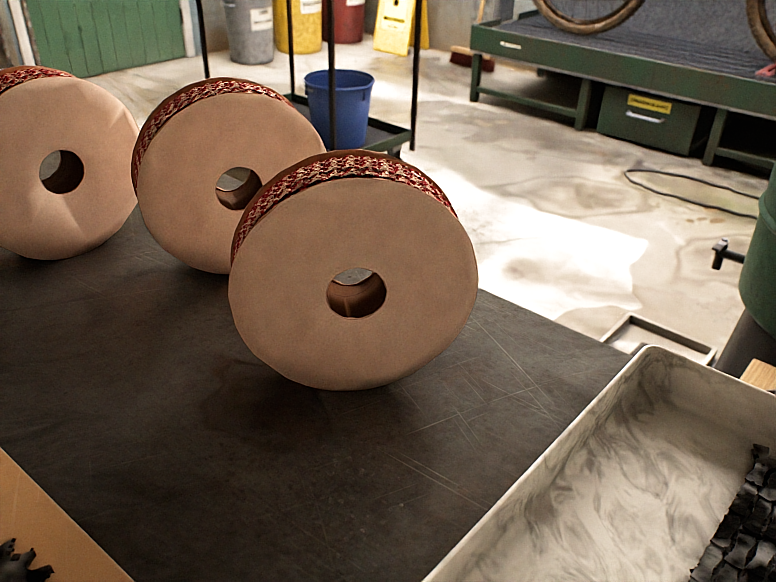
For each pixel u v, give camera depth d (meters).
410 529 0.338
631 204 2.735
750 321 1.565
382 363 0.416
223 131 0.473
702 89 2.971
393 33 4.583
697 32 3.603
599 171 3.011
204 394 0.417
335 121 2.408
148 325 0.475
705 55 3.395
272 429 0.393
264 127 0.484
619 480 0.363
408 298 0.393
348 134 2.643
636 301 2.142
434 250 0.379
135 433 0.388
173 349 0.453
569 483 0.360
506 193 2.792
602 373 0.444
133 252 0.558
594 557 0.323
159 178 0.473
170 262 0.546
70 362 0.439
